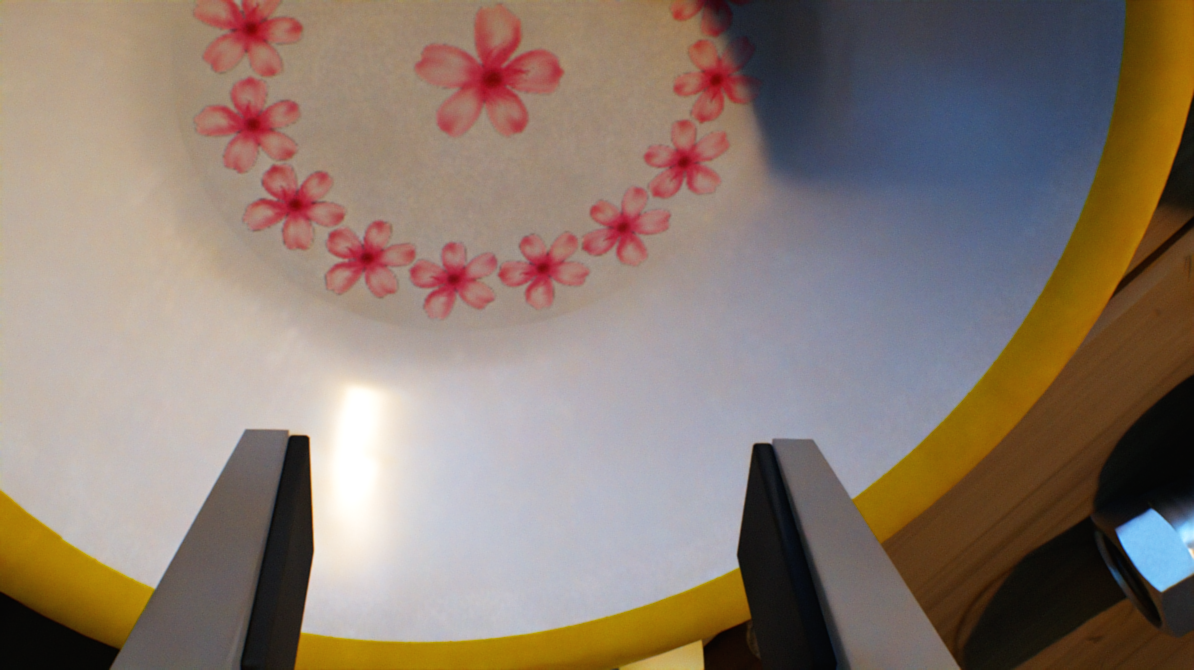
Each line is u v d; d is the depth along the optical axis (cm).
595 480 27.7
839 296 27.0
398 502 26.7
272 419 25.7
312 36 23.2
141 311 24.0
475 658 26.7
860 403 27.0
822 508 13.3
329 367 26.6
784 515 13.4
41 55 20.9
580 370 28.1
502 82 24.6
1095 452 35.2
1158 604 34.2
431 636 26.4
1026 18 23.2
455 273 26.6
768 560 13.5
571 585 27.2
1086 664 40.4
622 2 24.3
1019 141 24.5
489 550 27.0
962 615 37.6
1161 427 35.3
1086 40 22.9
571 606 27.1
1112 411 34.5
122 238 23.5
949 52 24.4
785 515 13.4
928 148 25.5
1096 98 23.4
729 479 27.6
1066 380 33.4
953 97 24.8
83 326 23.0
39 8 20.5
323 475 26.1
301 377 26.2
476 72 24.4
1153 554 34.3
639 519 27.6
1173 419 35.3
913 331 26.5
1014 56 23.8
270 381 25.8
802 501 13.4
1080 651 39.9
